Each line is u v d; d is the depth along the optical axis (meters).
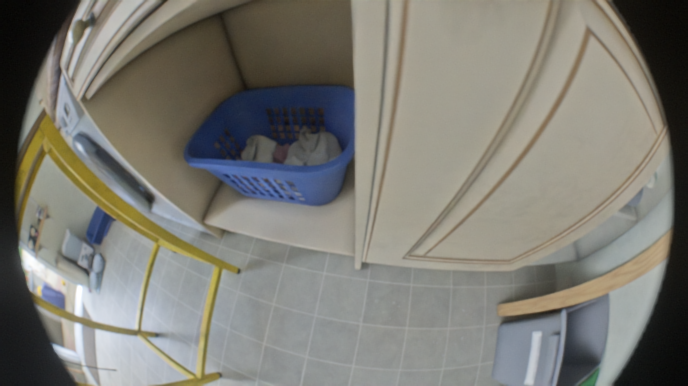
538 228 0.219
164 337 0.463
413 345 0.496
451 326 0.514
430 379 0.418
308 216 0.604
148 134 0.343
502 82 0.085
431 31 0.075
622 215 0.141
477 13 0.057
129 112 0.264
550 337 0.210
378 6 0.072
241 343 0.505
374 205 0.245
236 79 0.651
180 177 0.489
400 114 0.127
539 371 0.188
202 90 0.499
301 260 0.676
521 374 0.244
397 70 0.102
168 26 0.119
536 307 0.329
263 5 0.418
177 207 0.487
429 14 0.067
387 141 0.154
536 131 0.104
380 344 0.509
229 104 0.598
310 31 0.506
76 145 0.183
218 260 0.528
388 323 0.546
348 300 0.596
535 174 0.137
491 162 0.156
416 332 0.520
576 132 0.083
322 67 0.623
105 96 0.176
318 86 0.568
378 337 0.522
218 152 0.589
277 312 0.575
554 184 0.138
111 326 0.241
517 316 0.479
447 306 0.555
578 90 0.057
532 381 0.186
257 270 0.657
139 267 0.628
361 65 0.105
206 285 0.616
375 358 0.483
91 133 0.203
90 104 0.140
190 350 0.458
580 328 0.228
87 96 0.120
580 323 0.241
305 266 0.664
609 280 0.111
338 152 0.646
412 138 0.143
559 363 0.139
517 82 0.080
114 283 0.548
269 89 0.592
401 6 0.068
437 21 0.069
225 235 0.735
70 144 0.313
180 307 0.553
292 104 0.628
